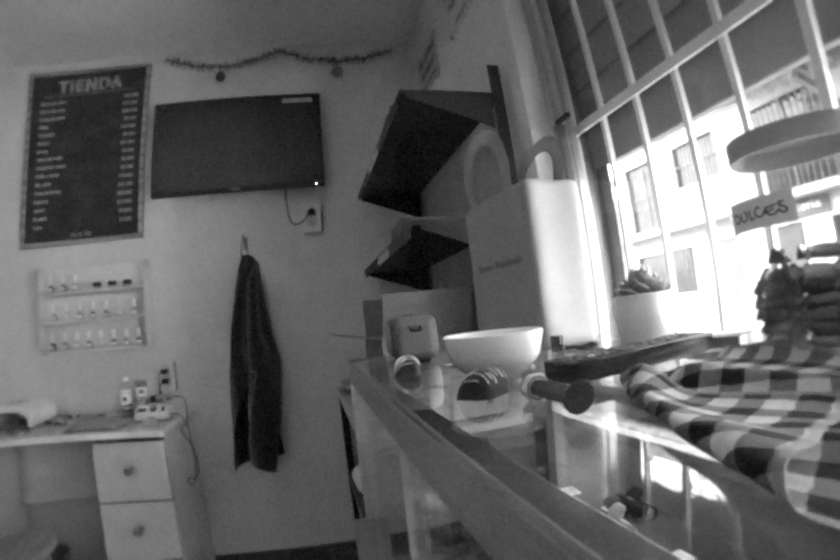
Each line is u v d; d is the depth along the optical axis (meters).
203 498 1.630
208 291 1.771
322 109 1.962
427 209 1.963
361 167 1.970
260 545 1.686
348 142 1.970
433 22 1.642
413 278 1.922
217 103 1.772
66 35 1.548
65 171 1.670
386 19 1.865
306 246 1.880
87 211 1.678
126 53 1.754
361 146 1.981
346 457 1.749
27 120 1.643
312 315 1.853
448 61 1.528
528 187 0.680
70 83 1.709
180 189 1.702
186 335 1.730
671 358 0.382
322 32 1.904
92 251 1.674
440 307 1.225
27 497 1.465
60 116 1.686
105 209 1.698
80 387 1.601
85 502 1.546
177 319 1.729
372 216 1.955
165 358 1.700
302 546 1.723
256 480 1.721
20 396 1.537
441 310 1.227
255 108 1.805
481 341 0.401
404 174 1.648
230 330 1.773
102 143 1.720
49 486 1.489
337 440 1.814
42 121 1.665
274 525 1.711
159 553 1.245
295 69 1.956
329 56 1.999
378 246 1.946
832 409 0.168
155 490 1.272
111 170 1.719
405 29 1.958
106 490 1.234
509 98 1.116
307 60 1.974
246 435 1.732
